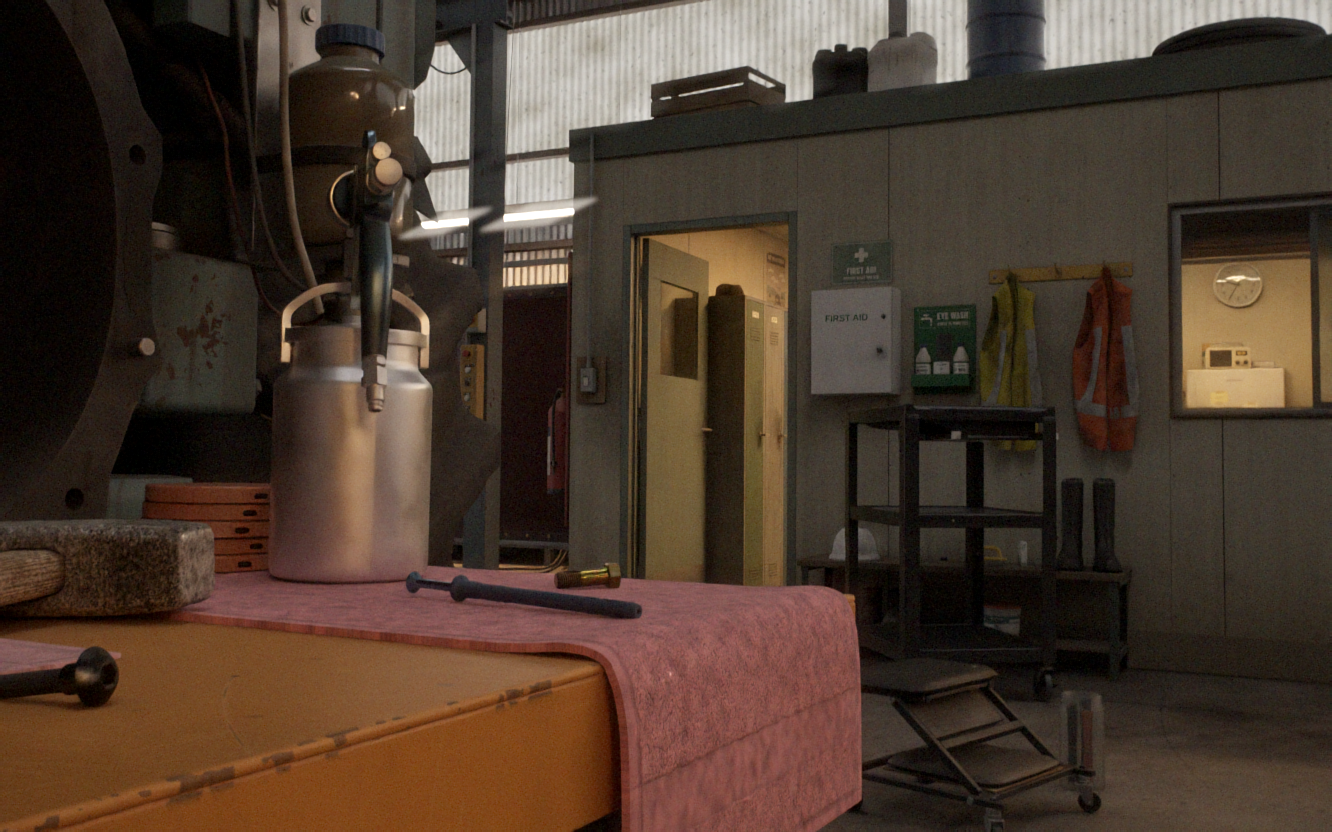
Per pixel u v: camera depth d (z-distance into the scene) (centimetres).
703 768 53.8
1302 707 448.7
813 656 65.6
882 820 302.9
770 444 756.5
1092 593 537.3
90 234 100.8
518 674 46.2
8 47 97.8
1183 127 530.1
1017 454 554.1
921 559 563.0
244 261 123.5
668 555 673.3
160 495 79.7
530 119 1122.9
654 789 49.9
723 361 729.0
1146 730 407.6
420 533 77.0
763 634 61.0
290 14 116.1
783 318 778.6
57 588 58.2
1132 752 376.5
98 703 39.5
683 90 660.9
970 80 569.2
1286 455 506.9
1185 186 528.6
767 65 1021.9
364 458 74.0
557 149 1094.6
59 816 28.2
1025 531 551.0
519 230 1121.9
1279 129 513.8
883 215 586.6
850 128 593.6
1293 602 503.2
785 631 63.4
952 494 566.0
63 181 101.3
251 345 122.6
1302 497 503.6
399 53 130.9
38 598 58.8
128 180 101.3
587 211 658.6
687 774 52.5
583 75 1099.7
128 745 34.4
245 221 124.4
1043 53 597.3
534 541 795.4
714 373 731.2
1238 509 513.7
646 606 64.4
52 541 58.6
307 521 73.7
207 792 31.8
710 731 54.5
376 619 58.2
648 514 650.2
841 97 596.4
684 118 633.2
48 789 29.9
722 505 724.9
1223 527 517.0
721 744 55.4
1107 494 520.8
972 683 317.0
